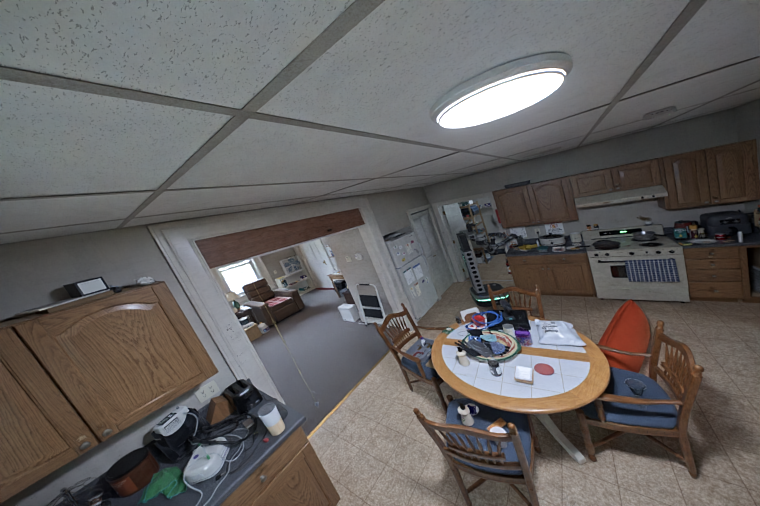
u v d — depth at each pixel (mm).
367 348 3245
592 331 2623
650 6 373
